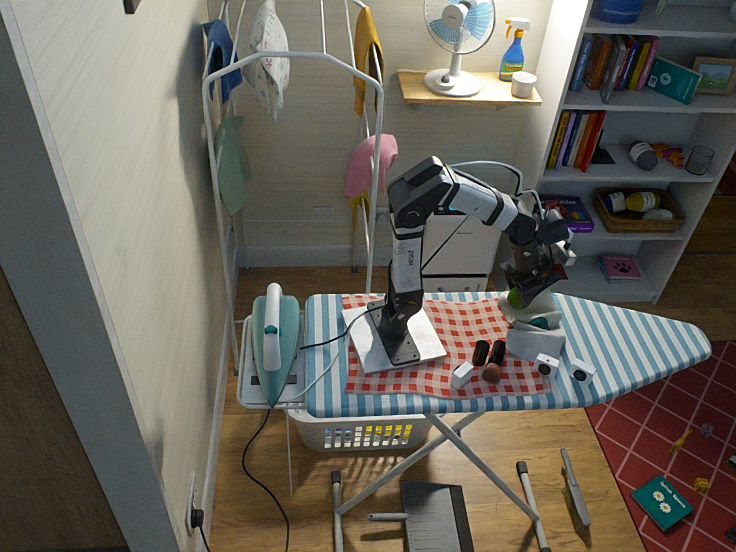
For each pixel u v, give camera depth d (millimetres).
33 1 777
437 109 2474
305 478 2152
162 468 1424
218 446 2191
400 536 2028
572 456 2298
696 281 3088
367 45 1897
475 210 1244
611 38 2308
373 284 2894
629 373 1457
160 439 1408
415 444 2259
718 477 2273
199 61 1966
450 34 2091
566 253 1399
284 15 2171
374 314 1502
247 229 2783
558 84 2171
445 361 1440
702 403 2519
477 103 2218
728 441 2392
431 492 2145
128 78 1185
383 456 2238
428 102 2197
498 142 2605
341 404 1332
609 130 2576
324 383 1369
